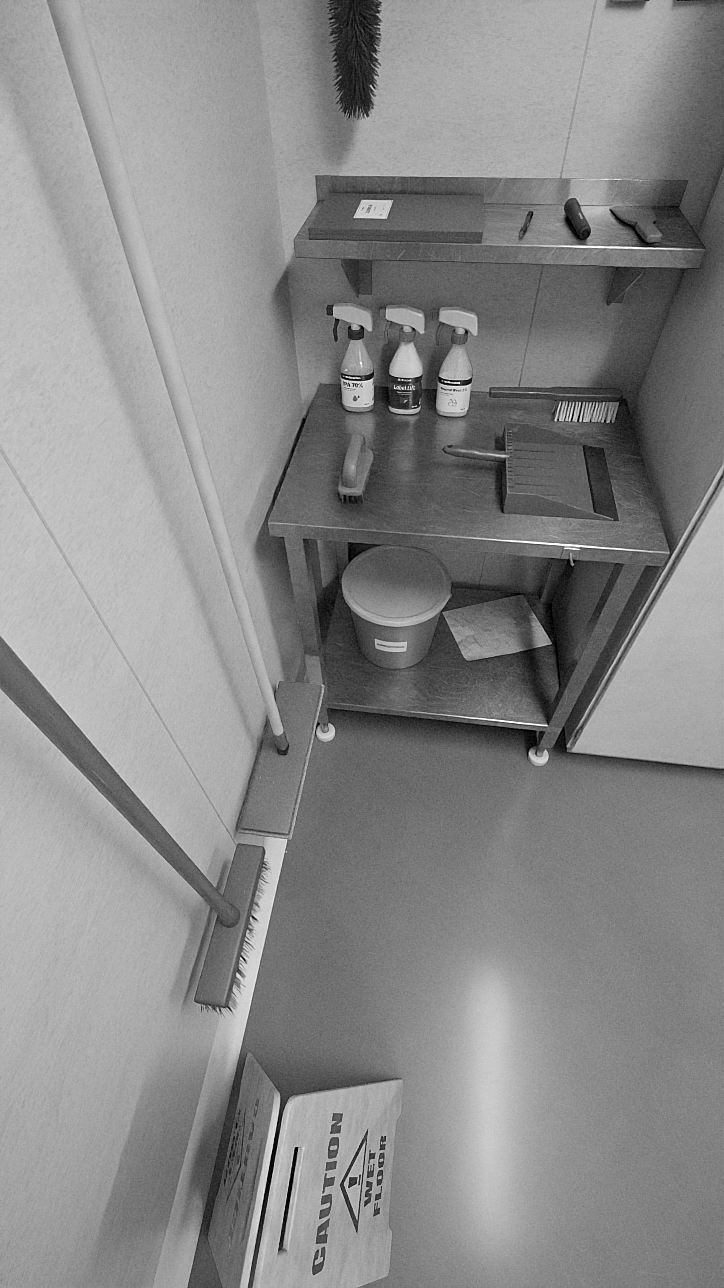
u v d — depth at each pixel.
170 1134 1.044
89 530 0.620
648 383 1.250
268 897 1.484
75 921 0.666
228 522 1.037
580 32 0.912
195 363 0.839
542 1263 1.072
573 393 1.227
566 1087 1.233
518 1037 1.290
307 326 1.330
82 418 0.589
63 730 0.470
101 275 0.598
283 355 1.279
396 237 0.973
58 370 0.546
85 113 0.448
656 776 1.677
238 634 1.154
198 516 0.903
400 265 1.205
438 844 1.565
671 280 1.159
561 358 1.308
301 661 1.792
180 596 0.865
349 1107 0.938
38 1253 0.656
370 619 1.457
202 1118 1.194
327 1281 0.815
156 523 0.768
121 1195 0.862
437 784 1.675
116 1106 0.817
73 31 0.413
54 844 0.612
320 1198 0.812
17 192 0.475
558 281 1.188
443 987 1.354
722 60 0.915
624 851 1.543
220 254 0.890
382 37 0.947
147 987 0.883
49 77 0.498
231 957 0.977
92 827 0.683
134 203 0.500
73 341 0.564
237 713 1.198
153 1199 0.992
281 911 1.466
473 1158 1.165
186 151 0.752
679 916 1.440
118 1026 0.799
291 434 1.411
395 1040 1.291
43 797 0.586
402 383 1.244
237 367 1.008
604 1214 1.111
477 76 0.967
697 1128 1.187
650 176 1.038
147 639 0.774
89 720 0.655
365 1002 1.338
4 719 0.519
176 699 0.887
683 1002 1.326
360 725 1.804
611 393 1.224
